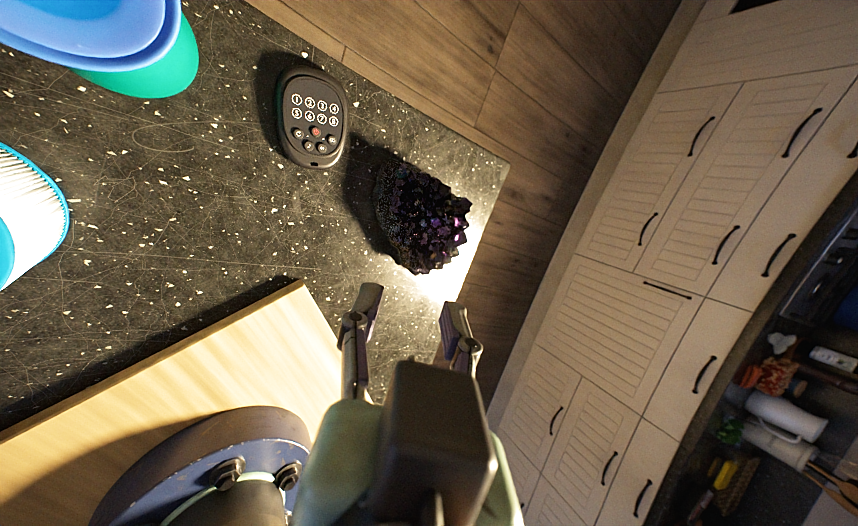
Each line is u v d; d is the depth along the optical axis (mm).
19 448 274
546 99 1651
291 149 294
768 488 1703
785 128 1429
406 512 70
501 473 89
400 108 347
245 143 288
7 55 224
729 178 1504
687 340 1492
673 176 1650
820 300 1357
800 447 1543
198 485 302
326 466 79
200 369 314
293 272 345
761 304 1347
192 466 293
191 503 300
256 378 344
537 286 2139
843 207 1272
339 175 336
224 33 262
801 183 1361
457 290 481
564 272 2036
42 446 279
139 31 145
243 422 330
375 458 79
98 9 141
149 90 232
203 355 311
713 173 1545
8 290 255
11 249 188
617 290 1726
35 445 277
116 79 214
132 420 302
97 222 262
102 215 261
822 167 1338
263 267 328
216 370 321
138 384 294
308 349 364
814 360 1661
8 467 275
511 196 1751
